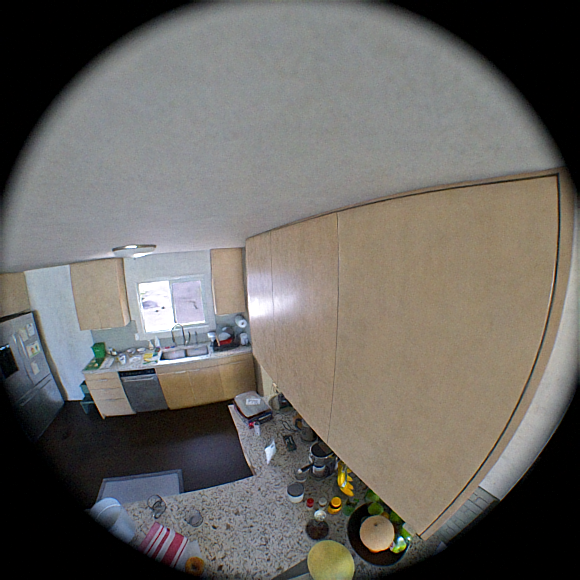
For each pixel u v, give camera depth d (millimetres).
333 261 641
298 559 437
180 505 649
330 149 233
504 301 217
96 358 2137
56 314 1879
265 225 946
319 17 53
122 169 199
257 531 572
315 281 747
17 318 1273
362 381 558
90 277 1948
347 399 624
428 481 305
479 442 224
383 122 155
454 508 225
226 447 1961
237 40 66
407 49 64
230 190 396
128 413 2158
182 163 236
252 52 77
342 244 593
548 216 139
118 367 2044
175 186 320
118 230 594
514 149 122
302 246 804
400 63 76
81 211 296
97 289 2021
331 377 704
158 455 1614
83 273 1885
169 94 101
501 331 221
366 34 60
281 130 187
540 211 147
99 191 239
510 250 200
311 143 218
